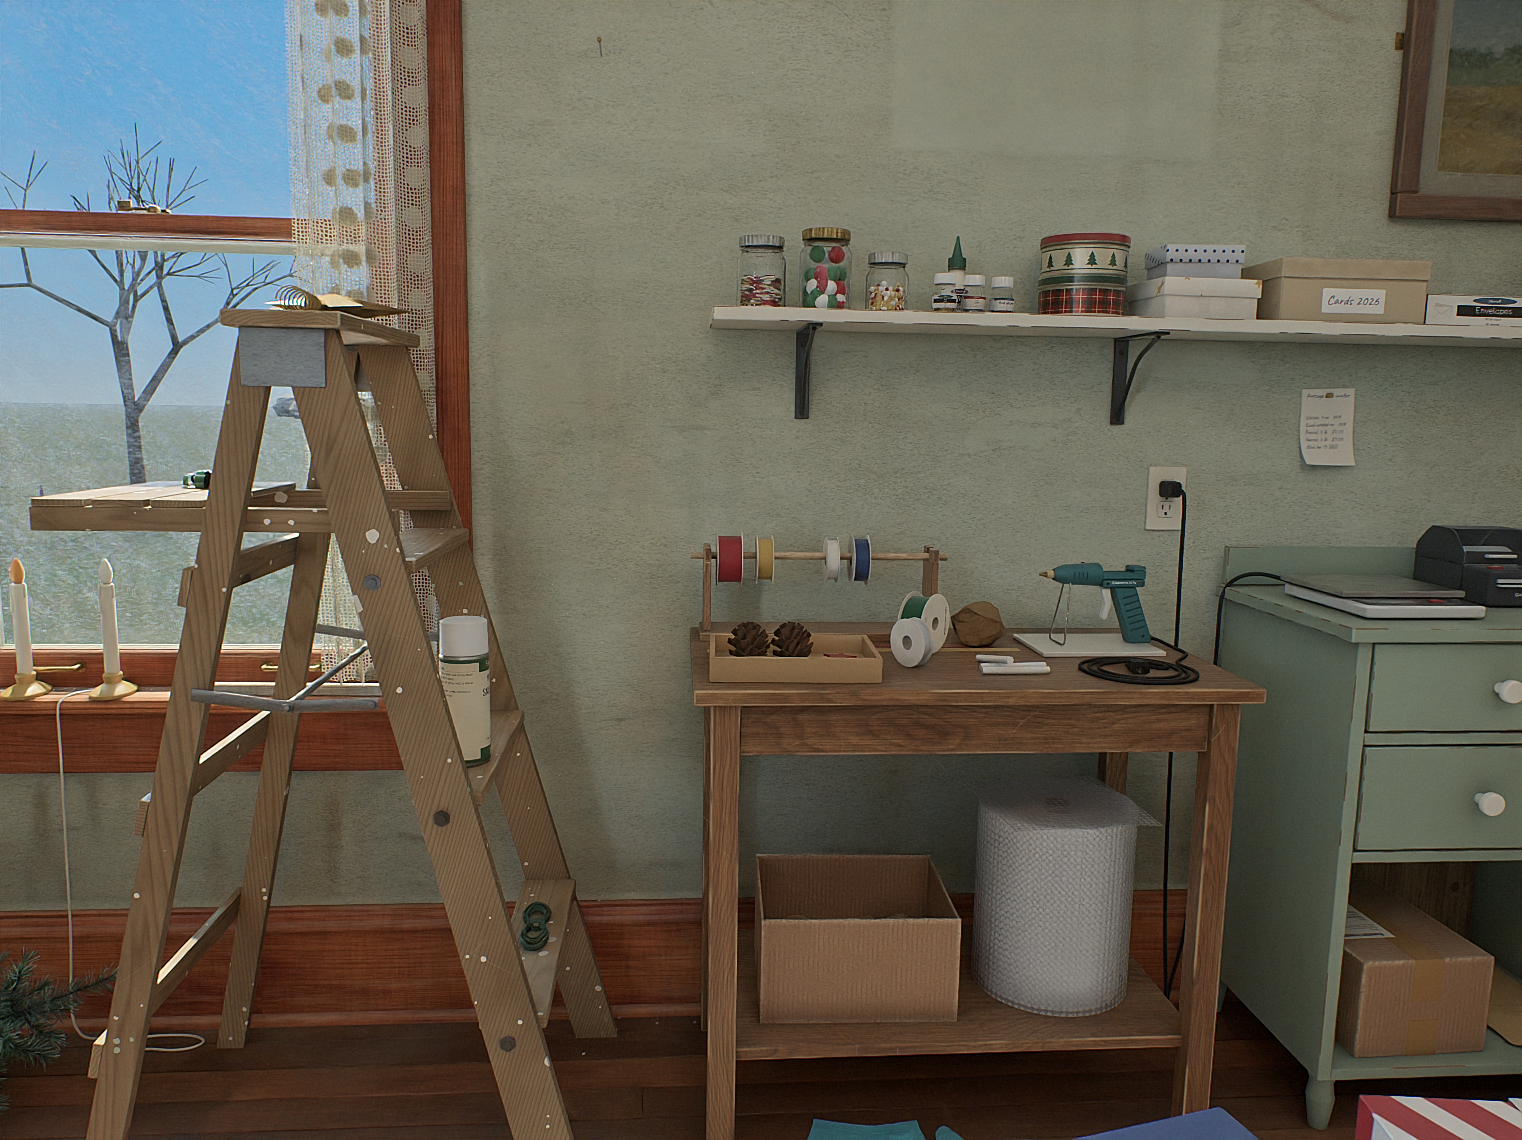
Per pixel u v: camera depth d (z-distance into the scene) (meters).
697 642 1.805
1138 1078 1.866
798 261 1.893
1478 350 2.013
